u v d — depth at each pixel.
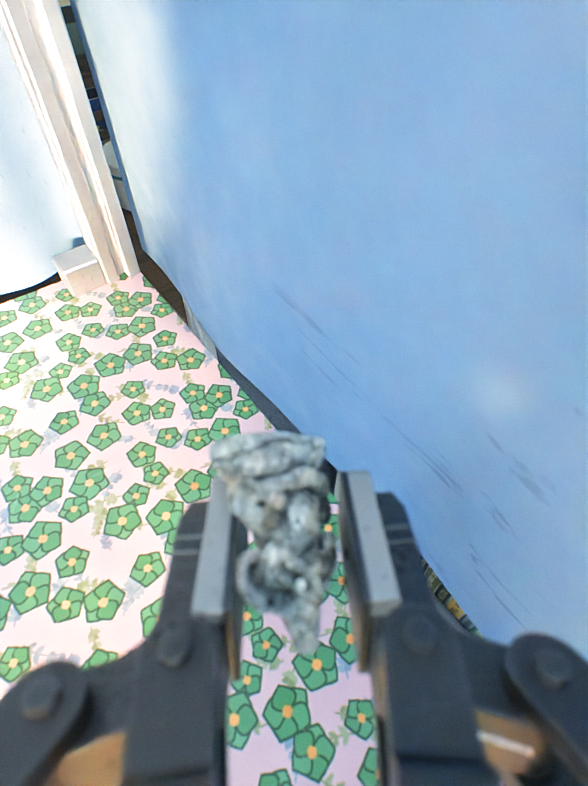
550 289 0.138
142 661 0.079
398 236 0.177
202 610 0.087
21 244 0.409
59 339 0.399
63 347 0.393
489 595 0.245
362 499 0.109
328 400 0.290
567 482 0.165
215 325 0.375
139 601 0.280
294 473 0.109
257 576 0.101
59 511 0.311
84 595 0.281
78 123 0.343
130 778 0.065
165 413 0.357
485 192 0.141
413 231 0.170
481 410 0.188
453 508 0.239
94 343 0.397
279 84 0.193
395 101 0.150
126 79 0.299
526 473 0.181
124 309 0.421
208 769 0.065
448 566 0.272
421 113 0.144
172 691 0.075
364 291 0.210
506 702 0.077
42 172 0.396
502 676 0.080
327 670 0.260
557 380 0.150
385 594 0.089
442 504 0.247
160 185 0.337
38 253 0.425
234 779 0.233
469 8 0.120
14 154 0.374
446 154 0.145
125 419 0.353
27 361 0.384
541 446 0.168
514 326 0.155
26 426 0.348
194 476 0.327
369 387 0.246
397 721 0.071
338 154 0.182
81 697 0.075
